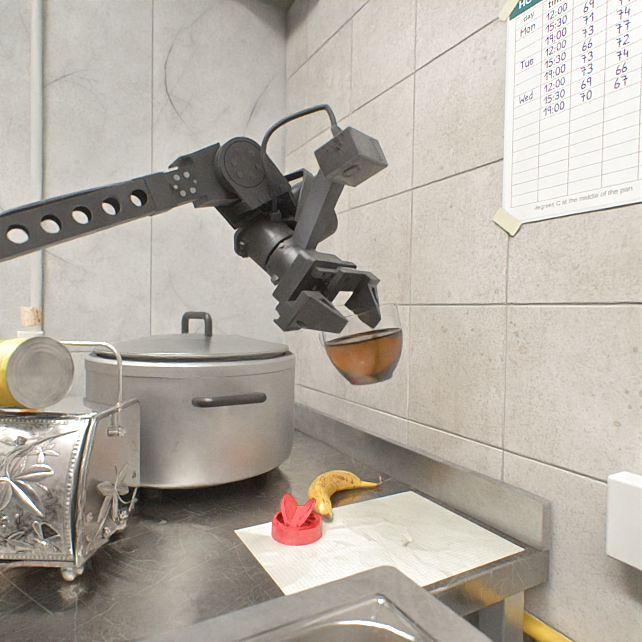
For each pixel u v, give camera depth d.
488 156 0.670
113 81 1.051
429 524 0.638
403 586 0.387
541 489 0.595
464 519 0.655
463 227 0.710
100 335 1.051
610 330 0.523
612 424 0.521
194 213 1.147
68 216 0.420
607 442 0.525
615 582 0.517
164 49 1.102
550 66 0.584
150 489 0.718
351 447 0.934
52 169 0.997
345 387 0.996
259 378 0.725
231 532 0.607
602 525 0.530
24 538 0.472
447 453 0.737
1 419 0.503
